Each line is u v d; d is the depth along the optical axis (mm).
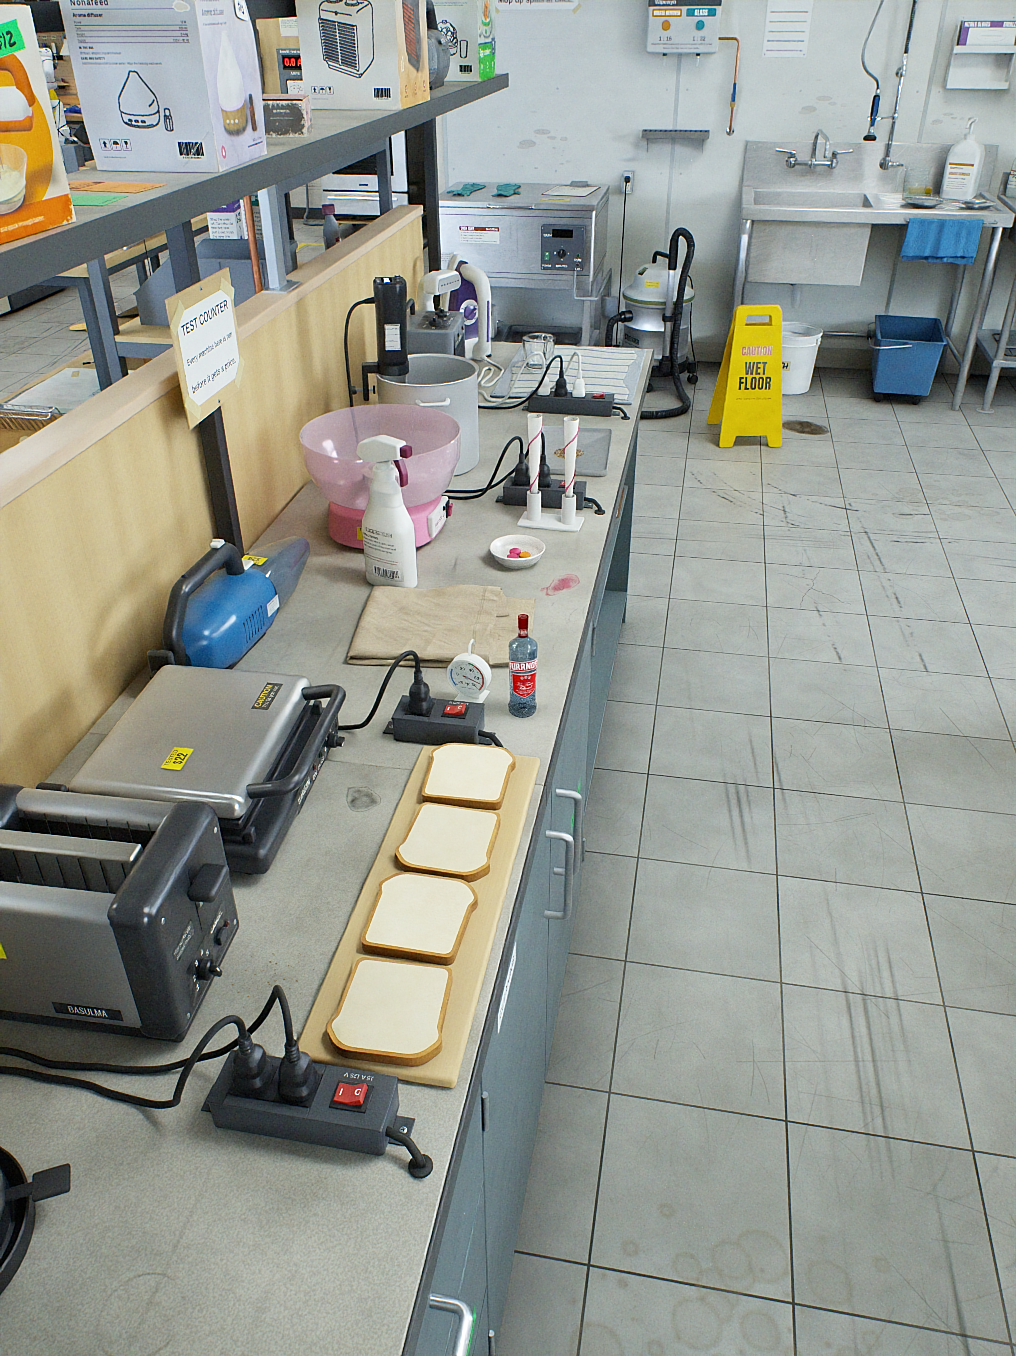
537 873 1417
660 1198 1819
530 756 1400
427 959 1083
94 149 1236
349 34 1808
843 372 5726
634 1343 1625
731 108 5176
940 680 3175
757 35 5025
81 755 1408
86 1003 992
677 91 5212
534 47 5225
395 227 2620
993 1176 1849
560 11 5121
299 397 2119
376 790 1343
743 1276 1708
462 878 1179
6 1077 990
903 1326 1643
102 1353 789
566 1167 1868
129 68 1180
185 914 987
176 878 965
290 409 2079
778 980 2218
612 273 5743
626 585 3395
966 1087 1999
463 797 1288
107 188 1132
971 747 2894
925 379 5151
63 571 1374
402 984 1046
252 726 1271
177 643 1469
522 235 5082
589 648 1894
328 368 2266
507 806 1293
